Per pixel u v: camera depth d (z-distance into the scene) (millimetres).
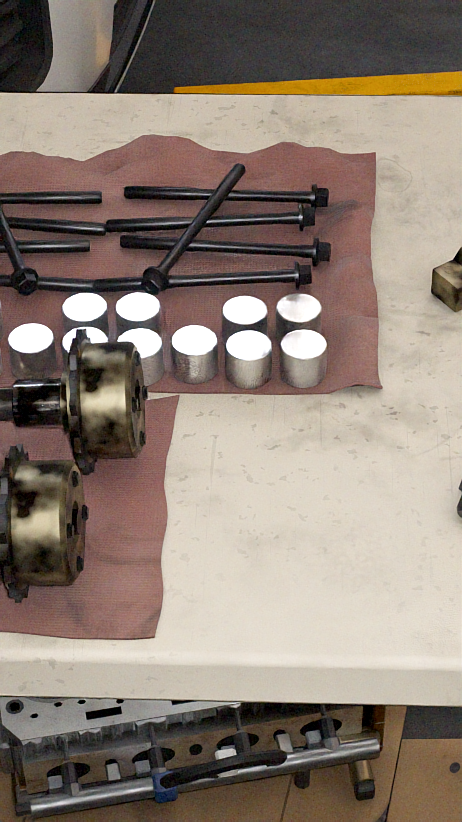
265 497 1130
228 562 1089
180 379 1209
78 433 1087
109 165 1392
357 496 1129
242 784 2023
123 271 1300
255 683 1047
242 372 1193
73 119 1451
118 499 1128
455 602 1062
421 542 1099
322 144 1418
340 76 3124
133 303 1231
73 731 1926
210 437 1171
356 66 3147
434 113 1448
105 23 2331
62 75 2261
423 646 1038
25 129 1441
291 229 1334
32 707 1950
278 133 1431
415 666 1032
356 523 1111
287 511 1120
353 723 1991
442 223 1339
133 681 1051
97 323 1223
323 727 1936
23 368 1204
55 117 1454
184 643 1043
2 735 1948
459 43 3198
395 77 2789
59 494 1014
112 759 1969
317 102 1463
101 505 1124
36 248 1308
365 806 1999
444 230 1332
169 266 1271
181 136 1430
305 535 1105
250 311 1222
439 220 1341
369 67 3144
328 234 1324
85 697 1065
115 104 1466
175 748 1957
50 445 1166
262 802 2005
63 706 1951
